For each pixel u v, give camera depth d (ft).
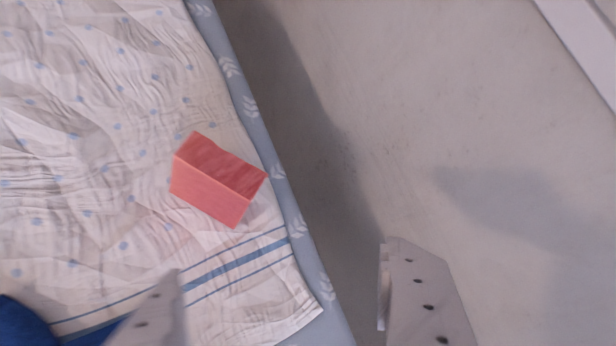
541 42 0.845
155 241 0.970
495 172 1.031
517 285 1.057
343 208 1.805
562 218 0.901
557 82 0.837
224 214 0.987
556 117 0.857
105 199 0.980
